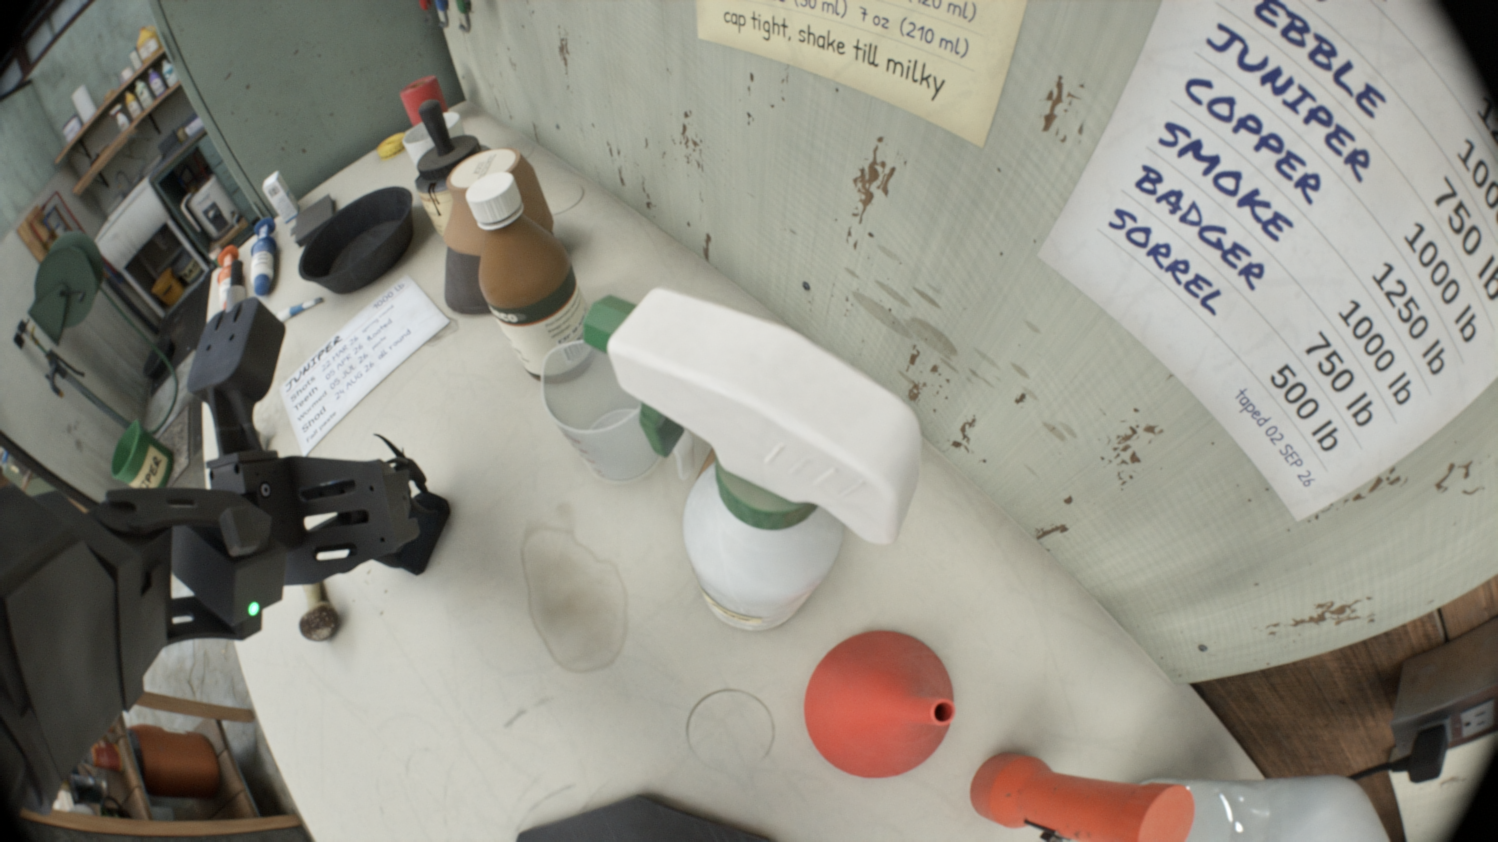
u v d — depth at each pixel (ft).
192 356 5.330
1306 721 0.503
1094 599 0.991
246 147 1.560
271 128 1.620
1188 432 0.587
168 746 1.668
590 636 0.980
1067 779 0.582
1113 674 0.893
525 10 1.254
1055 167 0.546
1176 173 0.403
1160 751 0.771
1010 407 0.909
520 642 0.965
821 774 0.839
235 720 2.649
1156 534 0.738
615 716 0.897
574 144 1.679
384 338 1.389
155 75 3.070
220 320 0.494
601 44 1.123
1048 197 0.586
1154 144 0.405
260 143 1.620
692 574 1.052
